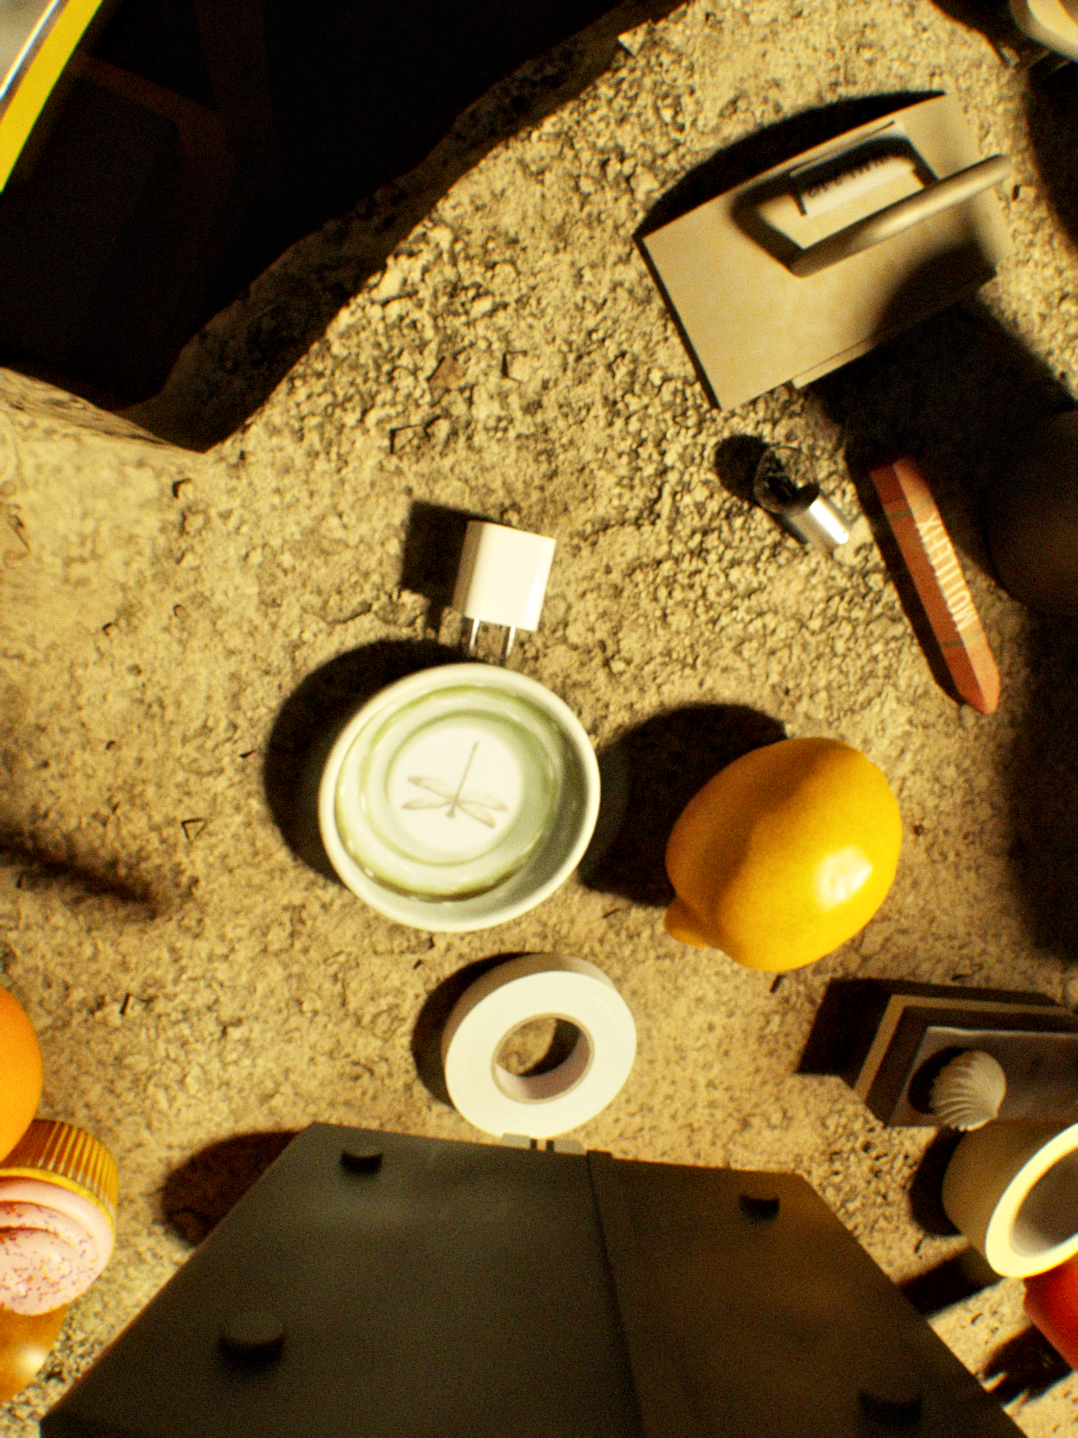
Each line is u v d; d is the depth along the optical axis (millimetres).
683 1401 63
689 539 296
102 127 699
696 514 295
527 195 253
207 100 971
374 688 280
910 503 296
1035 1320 421
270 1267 84
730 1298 88
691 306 269
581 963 324
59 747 258
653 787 318
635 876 327
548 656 294
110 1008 284
